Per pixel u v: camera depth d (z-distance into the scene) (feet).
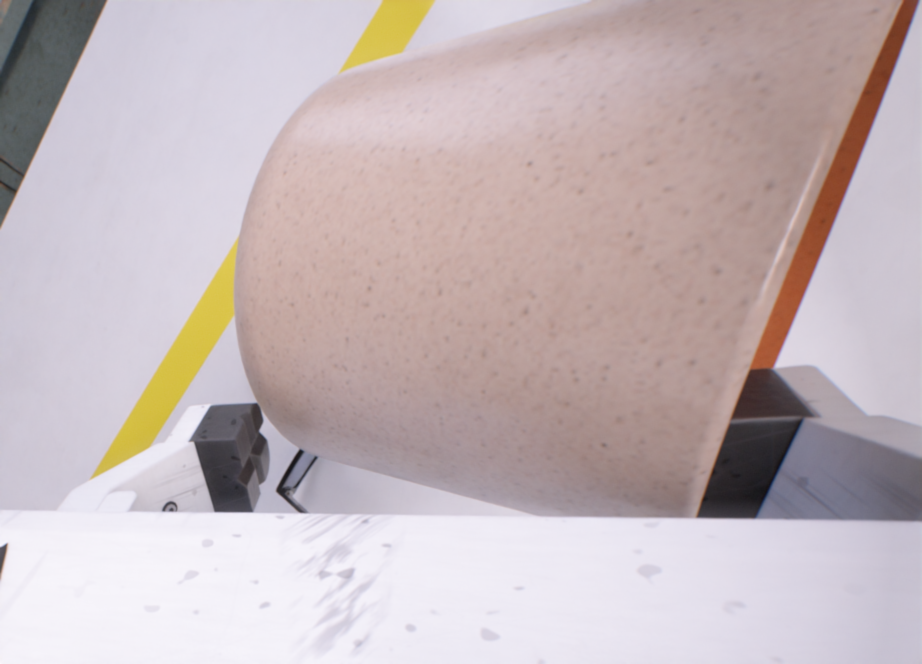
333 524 0.211
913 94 1.010
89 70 1.781
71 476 1.886
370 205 0.270
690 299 0.194
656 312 0.201
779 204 0.175
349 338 0.294
